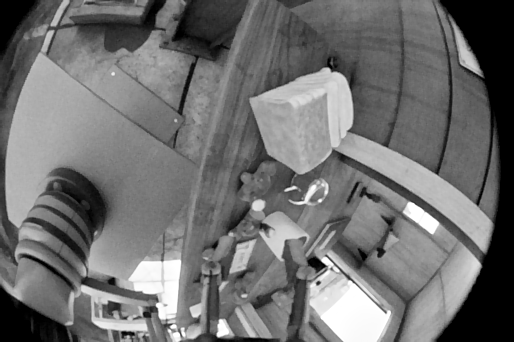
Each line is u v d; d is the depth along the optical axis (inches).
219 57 39.03
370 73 11.75
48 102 6.31
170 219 16.36
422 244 35.11
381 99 11.26
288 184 15.57
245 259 18.43
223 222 13.92
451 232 4.74
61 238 5.43
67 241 5.81
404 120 9.21
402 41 7.17
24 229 3.33
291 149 9.36
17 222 5.95
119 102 32.46
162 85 36.31
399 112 9.55
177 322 21.97
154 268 61.14
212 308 2.28
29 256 2.70
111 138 10.69
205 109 44.31
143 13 21.08
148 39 28.78
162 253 59.34
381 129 11.63
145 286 64.12
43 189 7.13
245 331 24.83
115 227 13.70
